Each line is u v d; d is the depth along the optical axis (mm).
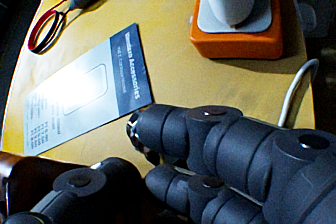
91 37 279
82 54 277
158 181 107
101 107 237
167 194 103
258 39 157
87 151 233
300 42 173
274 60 179
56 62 299
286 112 161
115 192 102
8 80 2539
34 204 99
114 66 245
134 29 247
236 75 190
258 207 77
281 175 54
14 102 332
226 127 76
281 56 178
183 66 212
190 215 98
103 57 257
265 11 157
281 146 56
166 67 219
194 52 212
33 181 102
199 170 88
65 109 262
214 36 172
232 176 70
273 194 57
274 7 157
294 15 180
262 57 178
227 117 81
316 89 1099
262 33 157
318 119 1060
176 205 100
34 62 331
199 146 85
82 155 234
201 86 200
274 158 57
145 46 237
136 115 181
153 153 161
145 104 215
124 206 107
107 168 109
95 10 294
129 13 262
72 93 264
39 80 308
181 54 217
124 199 106
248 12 153
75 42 292
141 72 227
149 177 111
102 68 252
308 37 1178
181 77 210
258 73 183
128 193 108
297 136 61
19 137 299
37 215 68
